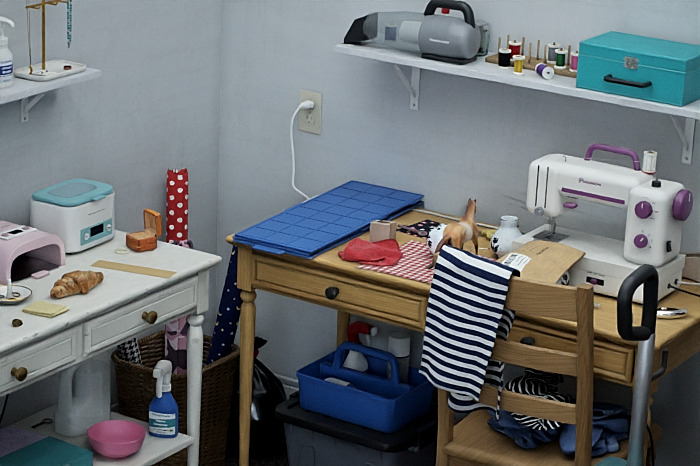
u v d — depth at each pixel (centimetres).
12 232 454.2
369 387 511.9
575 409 429.1
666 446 497.3
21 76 466.1
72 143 496.9
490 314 424.8
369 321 537.9
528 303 420.9
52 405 512.3
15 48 471.3
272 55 533.4
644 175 452.6
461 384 432.7
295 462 516.3
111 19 499.5
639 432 386.8
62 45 485.6
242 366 498.7
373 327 514.4
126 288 448.5
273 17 530.1
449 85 505.6
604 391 503.2
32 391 504.2
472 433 457.0
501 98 498.2
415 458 508.8
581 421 428.5
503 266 422.2
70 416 479.4
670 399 493.3
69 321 428.9
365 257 471.1
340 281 474.3
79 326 436.4
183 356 506.8
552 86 465.5
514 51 481.4
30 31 474.6
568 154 491.8
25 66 475.7
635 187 448.5
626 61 454.3
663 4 467.8
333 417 509.2
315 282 478.3
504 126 499.8
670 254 452.3
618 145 483.6
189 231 547.7
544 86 466.7
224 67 543.3
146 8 510.6
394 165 520.9
